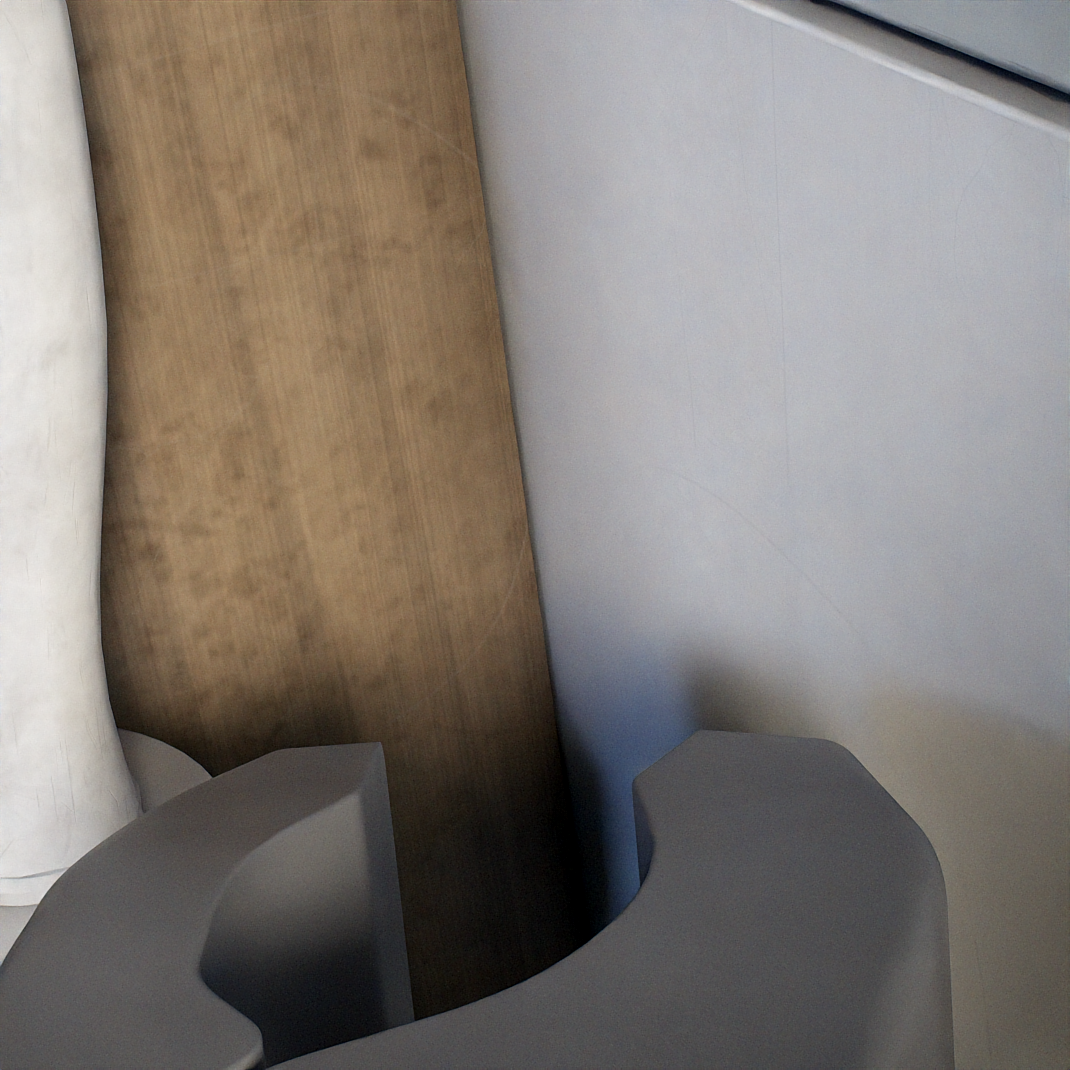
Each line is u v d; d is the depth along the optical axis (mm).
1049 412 217
